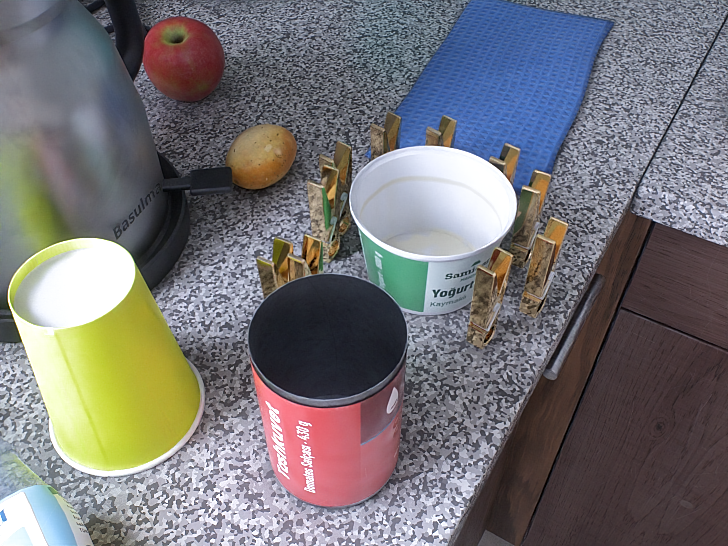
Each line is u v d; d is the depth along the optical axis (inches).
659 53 27.74
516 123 24.25
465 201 19.77
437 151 19.25
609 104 25.39
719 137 24.11
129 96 17.52
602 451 34.61
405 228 20.71
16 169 15.32
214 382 17.32
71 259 14.40
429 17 29.58
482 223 19.57
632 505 36.19
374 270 18.26
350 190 17.95
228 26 28.97
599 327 29.46
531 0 30.62
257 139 21.10
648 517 36.13
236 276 19.68
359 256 20.23
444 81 25.97
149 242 19.24
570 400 33.51
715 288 25.15
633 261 26.37
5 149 15.00
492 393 17.16
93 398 14.05
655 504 35.12
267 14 29.66
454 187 19.71
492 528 46.08
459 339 18.25
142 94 25.64
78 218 16.76
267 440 14.58
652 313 27.39
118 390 14.14
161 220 19.71
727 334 26.17
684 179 22.61
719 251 24.11
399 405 13.72
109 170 16.86
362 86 26.09
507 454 38.79
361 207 18.70
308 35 28.53
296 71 26.74
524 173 22.40
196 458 15.95
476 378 17.45
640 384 30.24
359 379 16.33
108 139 16.65
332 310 14.70
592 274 20.70
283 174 21.73
